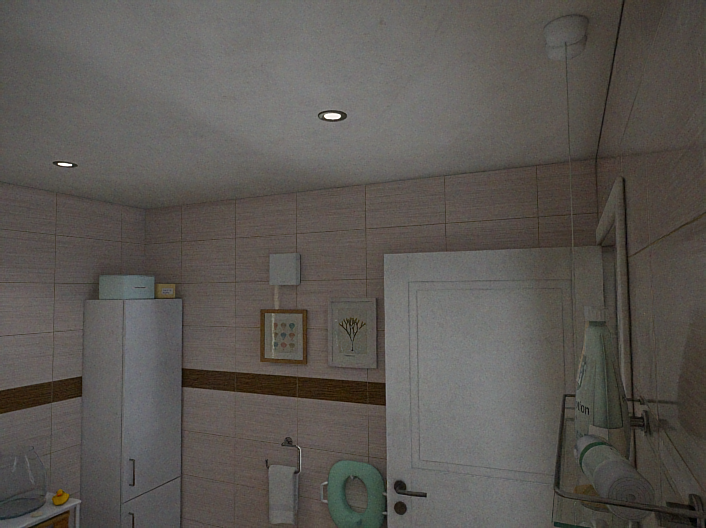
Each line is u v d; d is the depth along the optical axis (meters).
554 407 1.809
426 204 2.272
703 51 0.394
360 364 2.346
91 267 2.679
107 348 2.534
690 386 0.482
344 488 2.355
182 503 2.801
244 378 2.659
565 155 1.927
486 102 1.376
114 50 1.061
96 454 2.532
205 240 2.818
